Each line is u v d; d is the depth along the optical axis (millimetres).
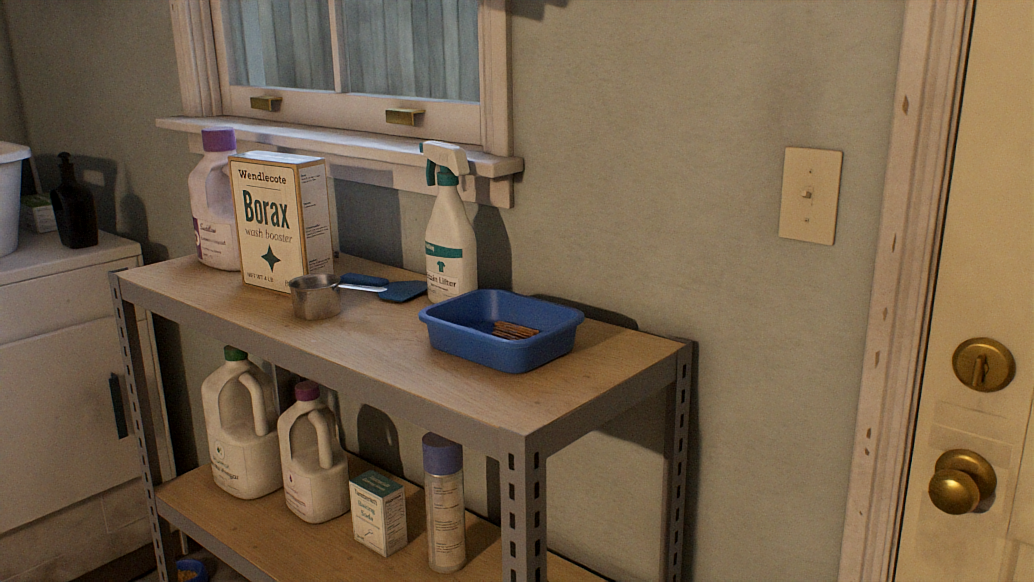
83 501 2124
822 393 1099
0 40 2549
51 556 2090
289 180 1347
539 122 1299
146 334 2165
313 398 1552
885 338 1011
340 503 1594
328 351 1193
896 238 975
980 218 927
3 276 1888
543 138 1301
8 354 1902
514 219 1381
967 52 902
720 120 1101
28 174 2424
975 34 888
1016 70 872
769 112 1055
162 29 1963
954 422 998
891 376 1021
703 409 1227
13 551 2019
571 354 1166
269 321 1313
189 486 1717
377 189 1592
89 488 2102
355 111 1645
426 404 1042
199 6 1876
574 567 1446
